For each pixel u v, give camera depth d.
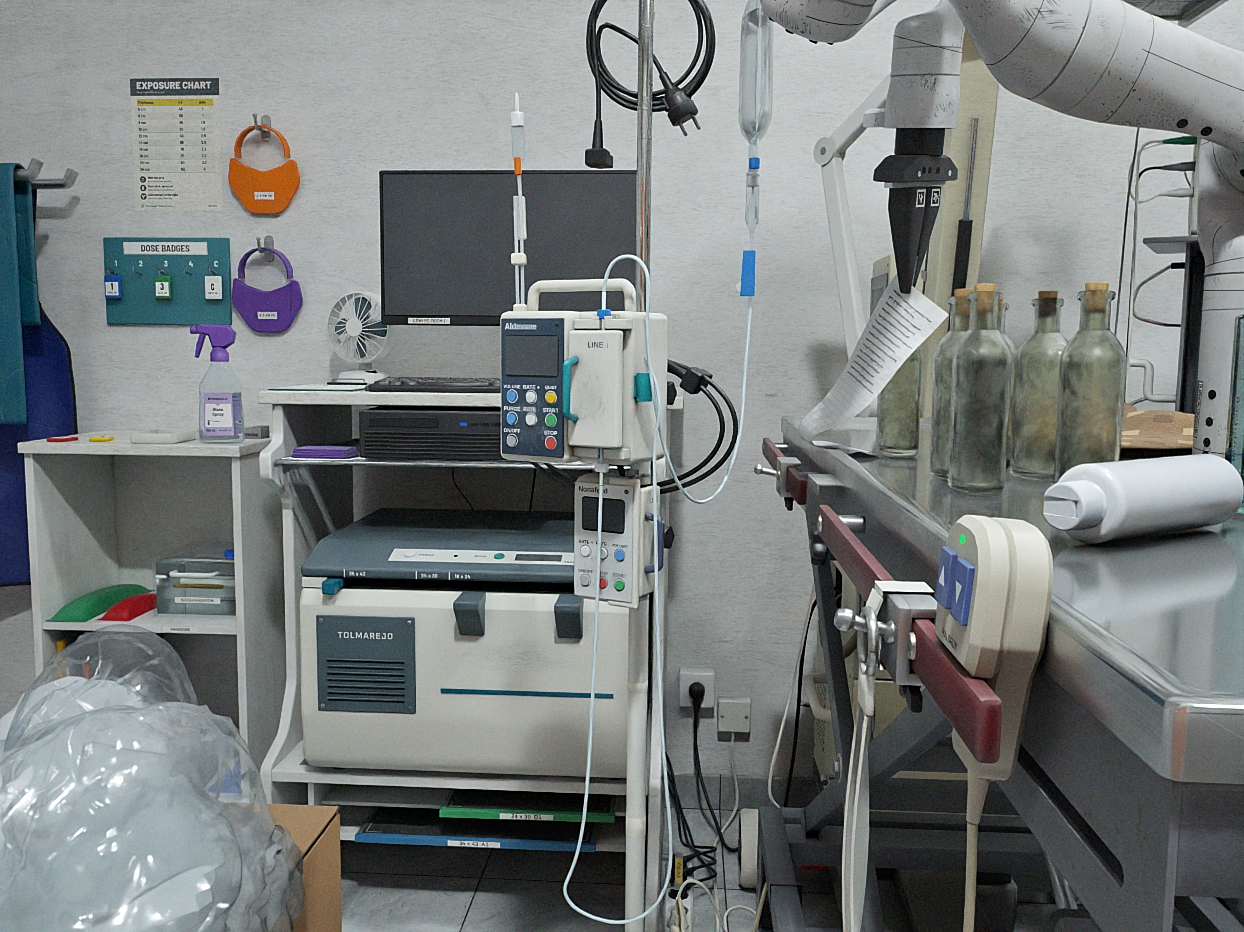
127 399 2.512
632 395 1.163
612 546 1.228
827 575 1.473
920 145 1.105
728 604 2.464
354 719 1.915
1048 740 0.457
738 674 2.480
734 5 2.317
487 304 2.141
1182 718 0.335
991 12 0.813
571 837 2.015
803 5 0.813
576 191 2.104
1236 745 0.335
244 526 2.197
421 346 2.448
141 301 2.471
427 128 2.393
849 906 0.613
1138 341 2.335
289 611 2.090
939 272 1.792
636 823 1.342
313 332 2.462
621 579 1.226
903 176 1.085
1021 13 0.809
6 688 2.614
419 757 1.923
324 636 1.898
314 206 2.430
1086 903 0.412
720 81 2.337
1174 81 0.833
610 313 1.152
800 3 0.813
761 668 2.475
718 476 2.433
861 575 0.719
